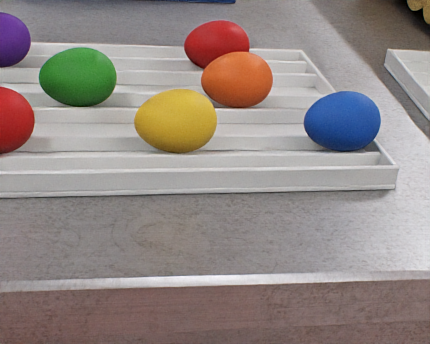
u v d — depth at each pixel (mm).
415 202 531
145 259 439
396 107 670
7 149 484
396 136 619
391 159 543
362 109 533
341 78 714
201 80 587
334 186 530
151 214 480
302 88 672
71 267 425
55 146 522
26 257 428
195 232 468
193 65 669
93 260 432
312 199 518
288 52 710
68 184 481
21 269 418
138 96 595
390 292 461
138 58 655
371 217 507
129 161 509
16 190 475
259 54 704
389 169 532
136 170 488
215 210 492
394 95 693
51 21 754
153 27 774
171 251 448
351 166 527
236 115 591
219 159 524
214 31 633
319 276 447
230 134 552
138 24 776
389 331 518
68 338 467
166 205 491
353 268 455
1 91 479
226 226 478
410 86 691
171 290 428
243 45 640
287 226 486
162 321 438
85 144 527
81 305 421
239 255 453
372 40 818
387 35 839
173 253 447
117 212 477
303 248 467
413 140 616
